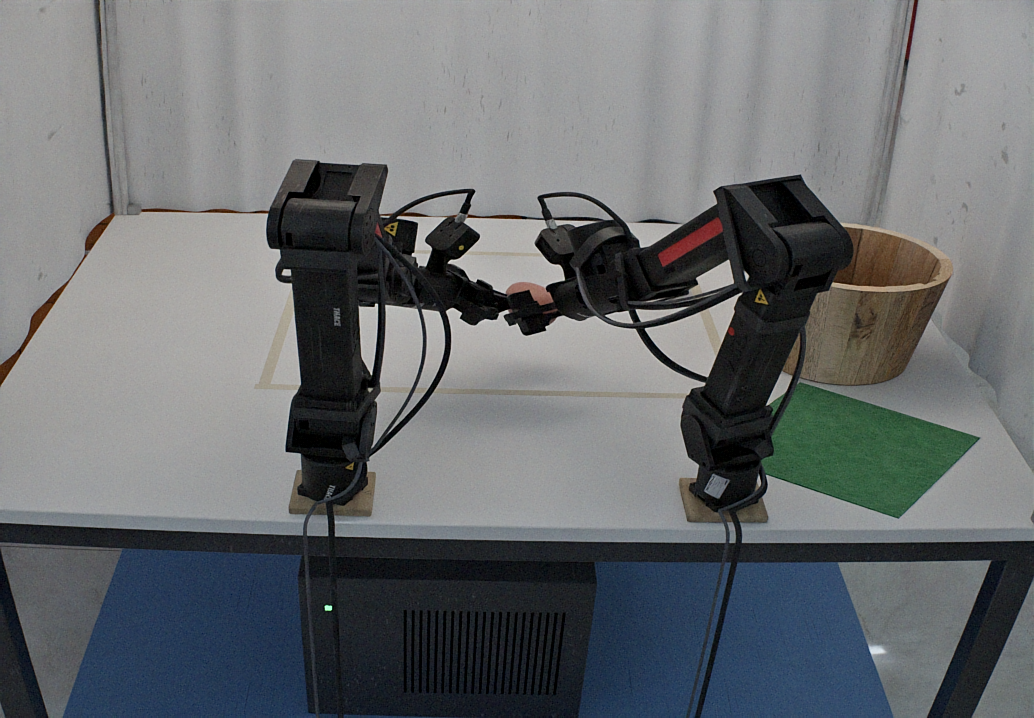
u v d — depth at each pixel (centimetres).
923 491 151.6
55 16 180.7
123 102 213.6
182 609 215.3
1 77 161.8
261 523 142.6
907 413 169.1
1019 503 150.0
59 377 169.3
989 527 145.3
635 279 146.4
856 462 157.2
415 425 162.1
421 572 180.2
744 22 207.7
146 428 158.7
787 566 233.1
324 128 217.5
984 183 177.8
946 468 156.5
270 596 220.0
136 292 193.9
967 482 154.0
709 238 134.1
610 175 222.7
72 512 141.7
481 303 162.4
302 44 208.8
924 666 239.6
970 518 146.9
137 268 201.9
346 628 183.5
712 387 140.0
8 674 157.6
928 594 260.6
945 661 240.9
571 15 207.2
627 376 175.7
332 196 130.1
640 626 216.6
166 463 151.7
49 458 151.4
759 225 124.2
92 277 198.3
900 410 169.8
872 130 218.3
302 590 179.4
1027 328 162.0
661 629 216.0
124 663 201.7
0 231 166.3
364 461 142.9
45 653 233.5
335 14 206.4
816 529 144.5
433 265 161.7
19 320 175.9
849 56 211.9
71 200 196.6
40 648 234.7
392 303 159.0
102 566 259.4
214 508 143.9
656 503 148.3
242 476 150.0
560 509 146.6
